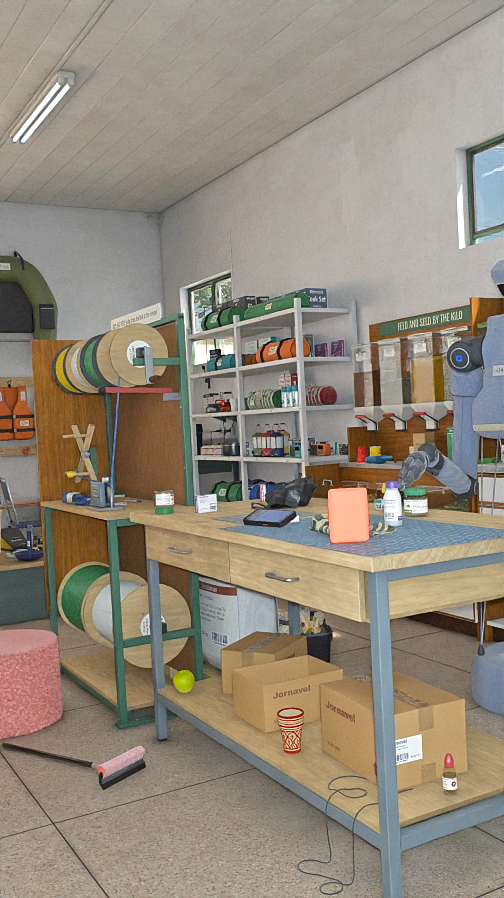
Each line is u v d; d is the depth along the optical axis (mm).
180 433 3615
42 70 5338
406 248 5653
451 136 5227
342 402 6391
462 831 2424
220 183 7848
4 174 7439
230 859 2335
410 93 5526
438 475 3382
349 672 3982
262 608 3598
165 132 6584
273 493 3105
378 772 2029
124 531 4271
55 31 4826
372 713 2282
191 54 5218
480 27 4967
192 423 7489
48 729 3427
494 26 4874
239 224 7587
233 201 7656
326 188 6401
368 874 2223
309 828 2488
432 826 2077
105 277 8811
